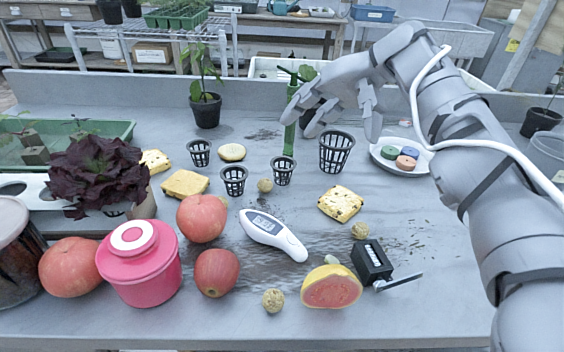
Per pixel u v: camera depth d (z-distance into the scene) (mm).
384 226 547
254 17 2603
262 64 1649
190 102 755
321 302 400
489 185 235
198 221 442
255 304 411
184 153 702
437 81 300
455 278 463
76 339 362
